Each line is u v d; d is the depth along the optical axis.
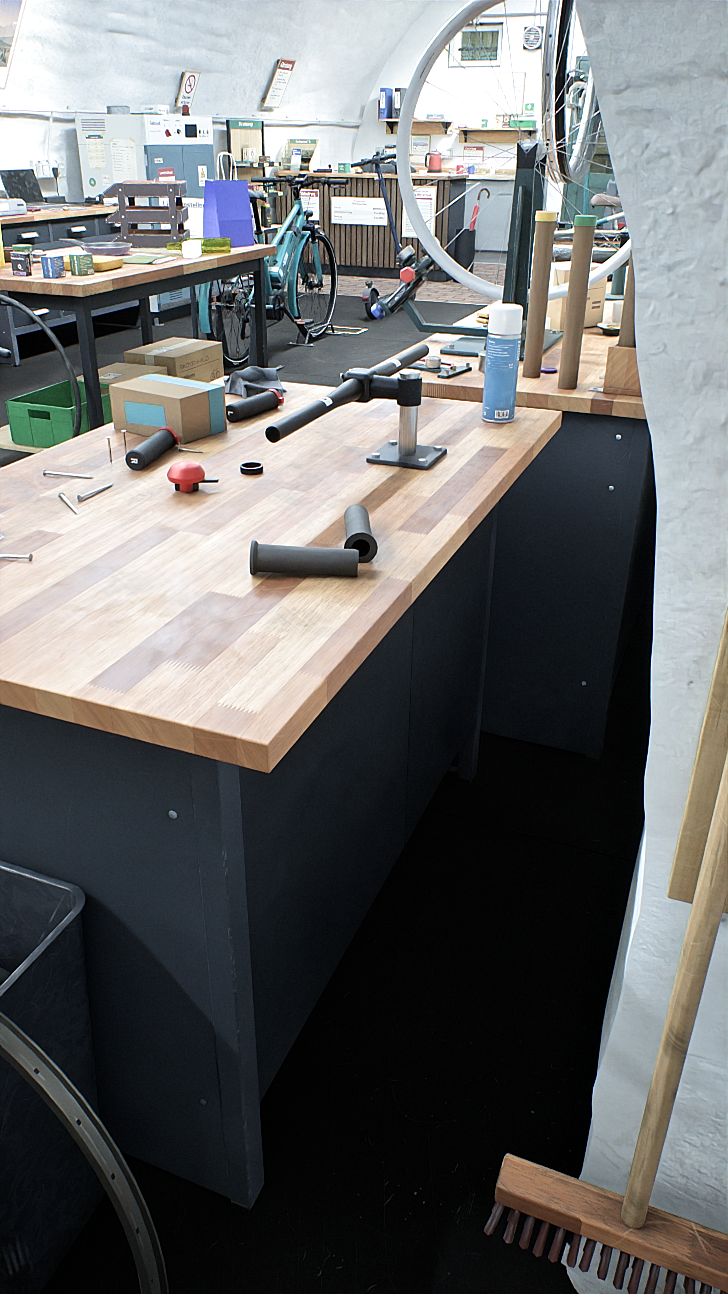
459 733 1.926
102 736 0.984
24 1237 1.127
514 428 1.653
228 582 1.076
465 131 10.828
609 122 0.621
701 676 0.770
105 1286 1.207
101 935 1.139
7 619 0.990
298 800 1.159
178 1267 1.227
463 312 7.892
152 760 0.971
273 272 6.025
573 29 10.039
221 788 0.953
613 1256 1.132
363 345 6.620
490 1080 1.474
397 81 10.926
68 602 1.027
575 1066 1.497
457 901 1.818
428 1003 1.604
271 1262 1.234
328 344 6.642
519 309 1.599
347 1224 1.277
